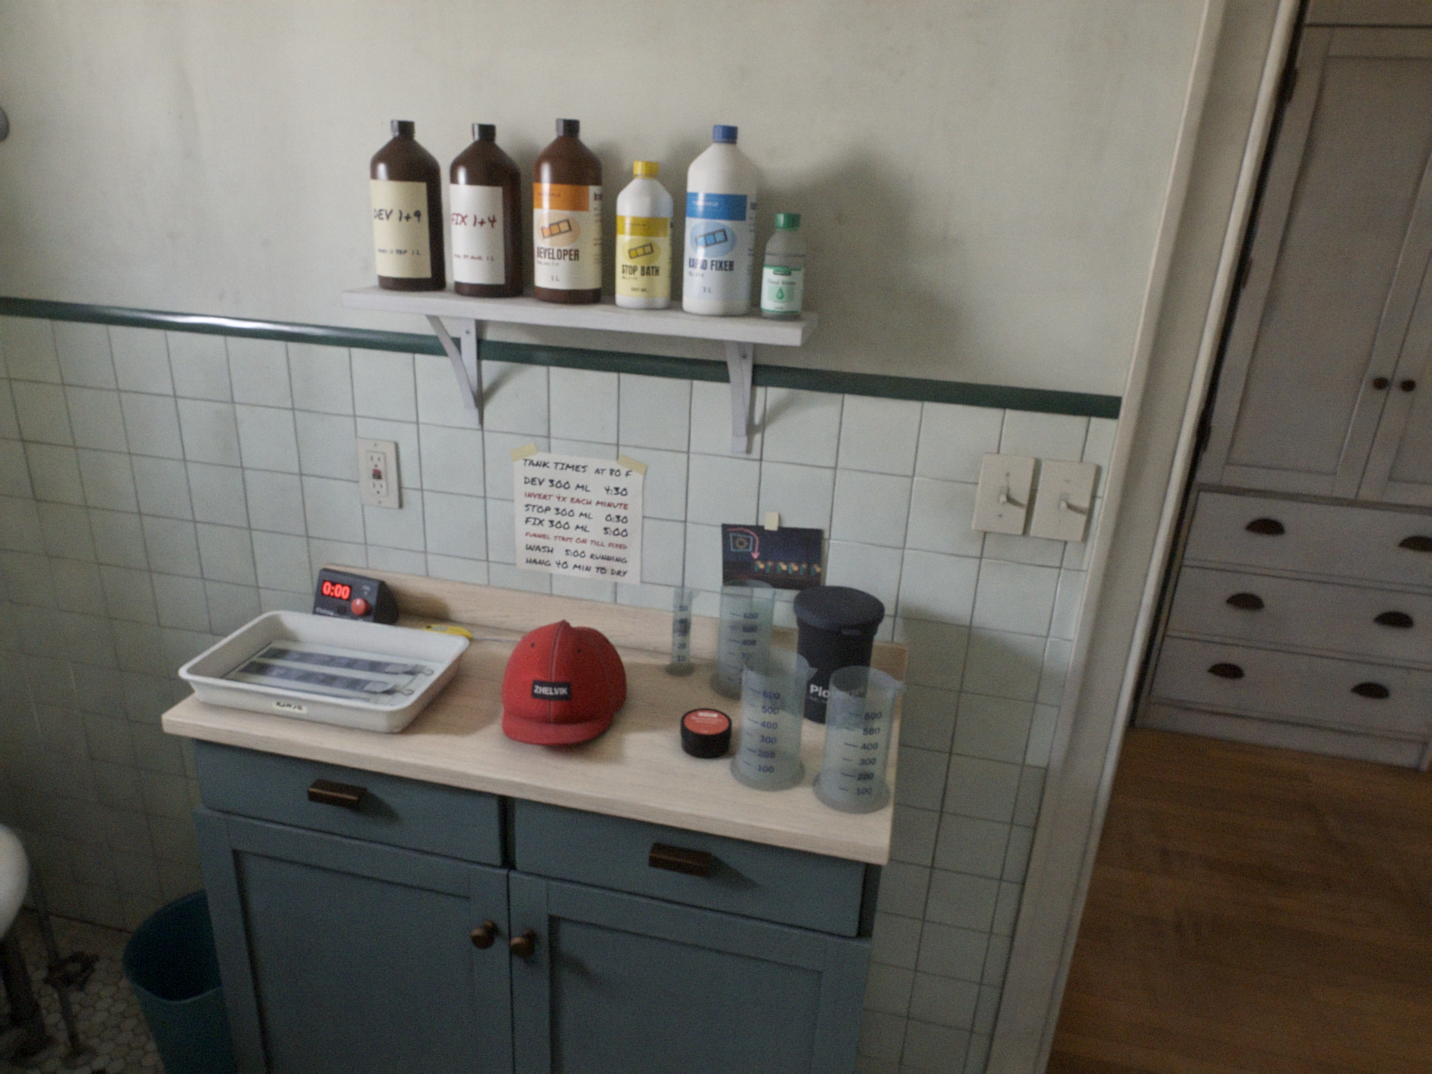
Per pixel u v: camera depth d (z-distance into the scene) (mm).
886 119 1228
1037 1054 1665
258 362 1545
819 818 1164
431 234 1297
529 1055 1401
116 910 2084
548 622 1570
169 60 1412
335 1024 1484
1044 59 1168
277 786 1332
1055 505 1336
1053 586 1381
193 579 1727
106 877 2055
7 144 1518
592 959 1320
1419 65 2346
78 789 1981
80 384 1636
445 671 1379
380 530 1602
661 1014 1327
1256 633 2908
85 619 1817
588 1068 1394
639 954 1298
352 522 1609
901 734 1517
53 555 1780
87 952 2040
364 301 1281
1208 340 1221
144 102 1443
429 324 1464
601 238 1273
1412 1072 1917
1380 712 2907
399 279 1300
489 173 1230
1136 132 1172
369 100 1367
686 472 1446
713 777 1232
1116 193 1199
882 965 1679
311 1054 1522
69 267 1569
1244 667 2951
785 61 1231
